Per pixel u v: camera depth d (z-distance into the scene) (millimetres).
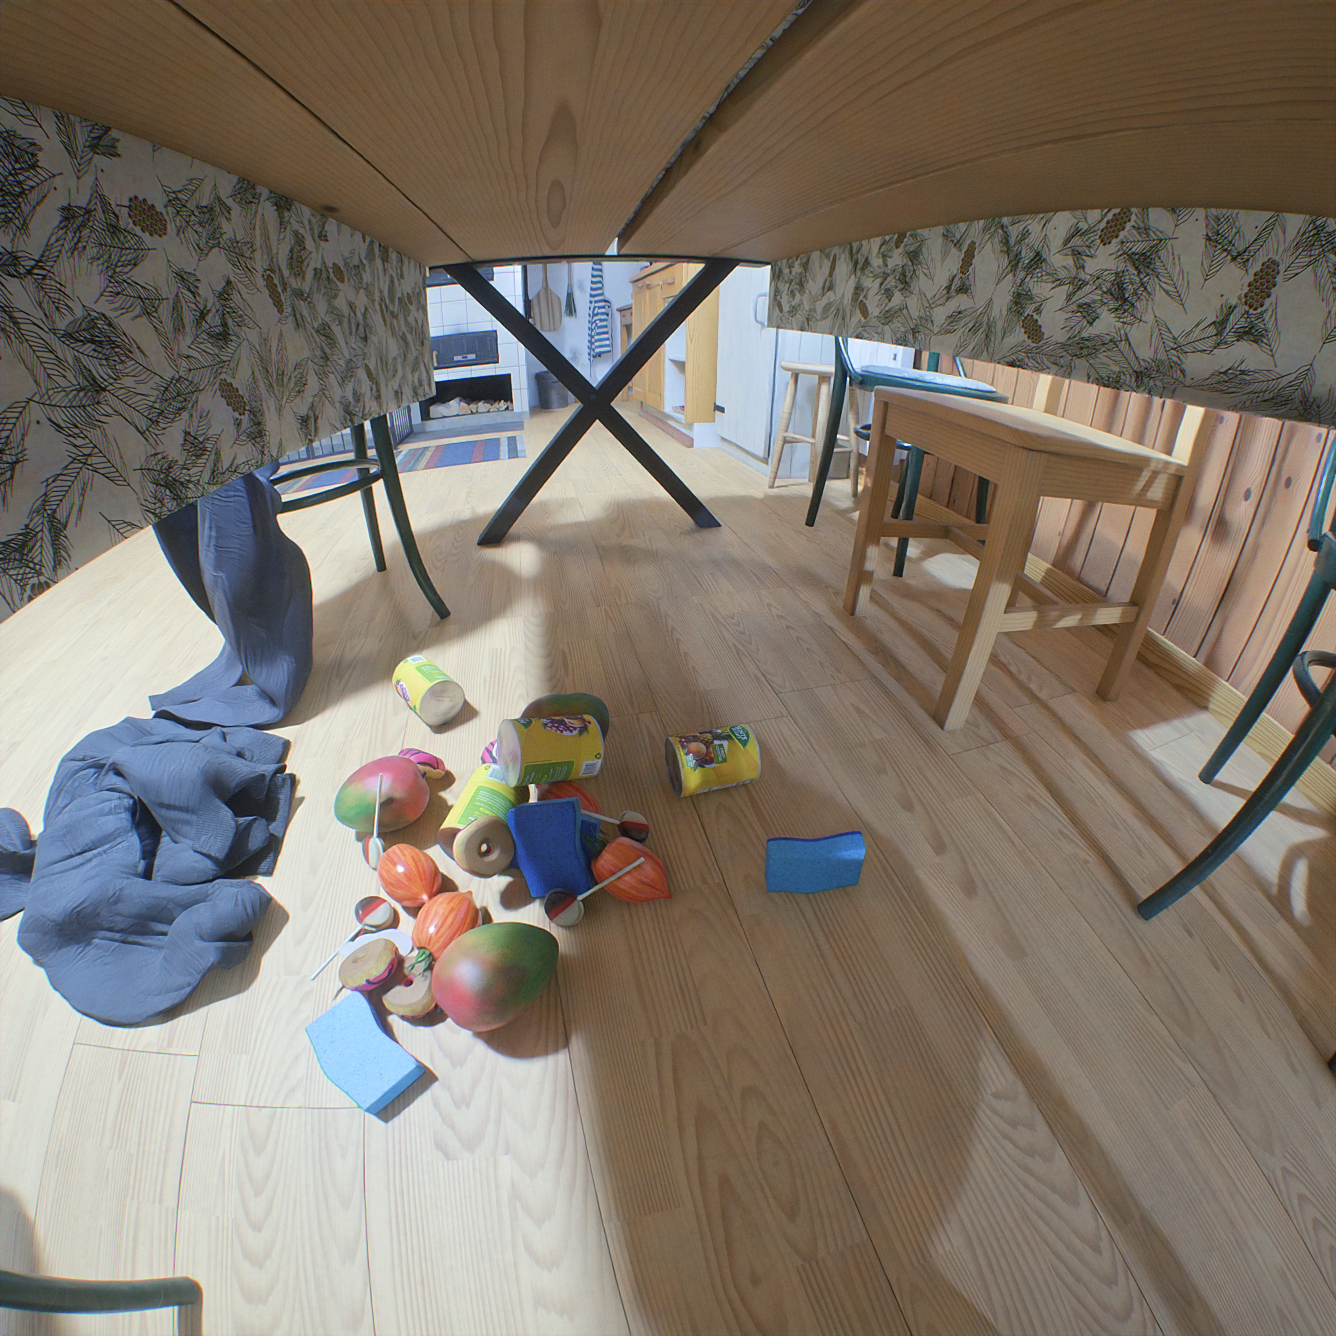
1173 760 717
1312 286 181
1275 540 640
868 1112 369
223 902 448
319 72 168
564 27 176
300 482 2216
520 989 402
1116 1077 351
